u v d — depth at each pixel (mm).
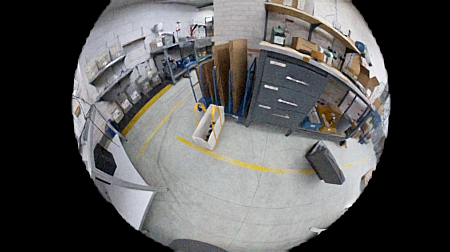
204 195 496
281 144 879
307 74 442
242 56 888
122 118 851
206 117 922
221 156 805
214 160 771
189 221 238
